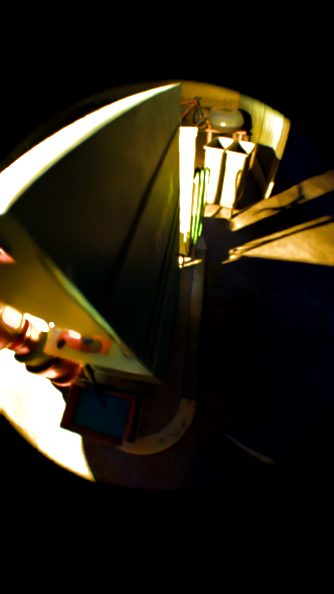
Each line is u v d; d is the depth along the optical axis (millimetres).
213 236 2399
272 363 1505
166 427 1186
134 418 969
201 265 1951
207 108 4949
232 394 1400
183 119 5360
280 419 1260
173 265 1053
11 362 1612
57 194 119
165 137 474
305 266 2052
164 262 681
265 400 1351
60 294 165
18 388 1475
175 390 1318
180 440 1246
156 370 802
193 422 1310
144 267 415
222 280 2009
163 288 750
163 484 1071
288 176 3292
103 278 225
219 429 1269
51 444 1224
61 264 148
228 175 2166
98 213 196
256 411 1314
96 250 202
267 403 1337
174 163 686
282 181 3173
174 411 1240
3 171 3662
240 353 1575
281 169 3467
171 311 1222
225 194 2393
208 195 2541
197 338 1524
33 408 1383
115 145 189
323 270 2006
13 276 151
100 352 736
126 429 800
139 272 379
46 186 108
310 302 1793
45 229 113
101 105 5163
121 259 271
